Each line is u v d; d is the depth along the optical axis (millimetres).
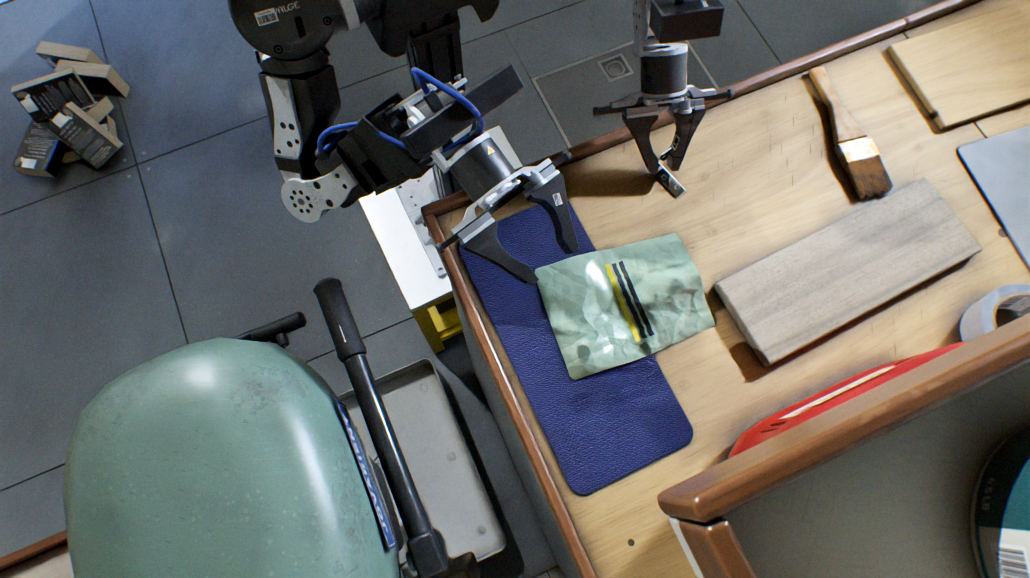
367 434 1589
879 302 745
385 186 678
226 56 1999
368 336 1719
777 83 864
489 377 949
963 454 293
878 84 863
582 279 761
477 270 776
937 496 287
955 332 752
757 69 1974
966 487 289
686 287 741
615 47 2001
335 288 795
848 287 751
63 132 1771
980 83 848
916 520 284
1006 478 269
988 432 296
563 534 672
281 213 1824
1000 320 756
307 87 636
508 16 2042
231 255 1784
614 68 2006
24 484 1591
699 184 815
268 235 1803
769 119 845
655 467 705
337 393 1660
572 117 1920
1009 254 783
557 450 709
